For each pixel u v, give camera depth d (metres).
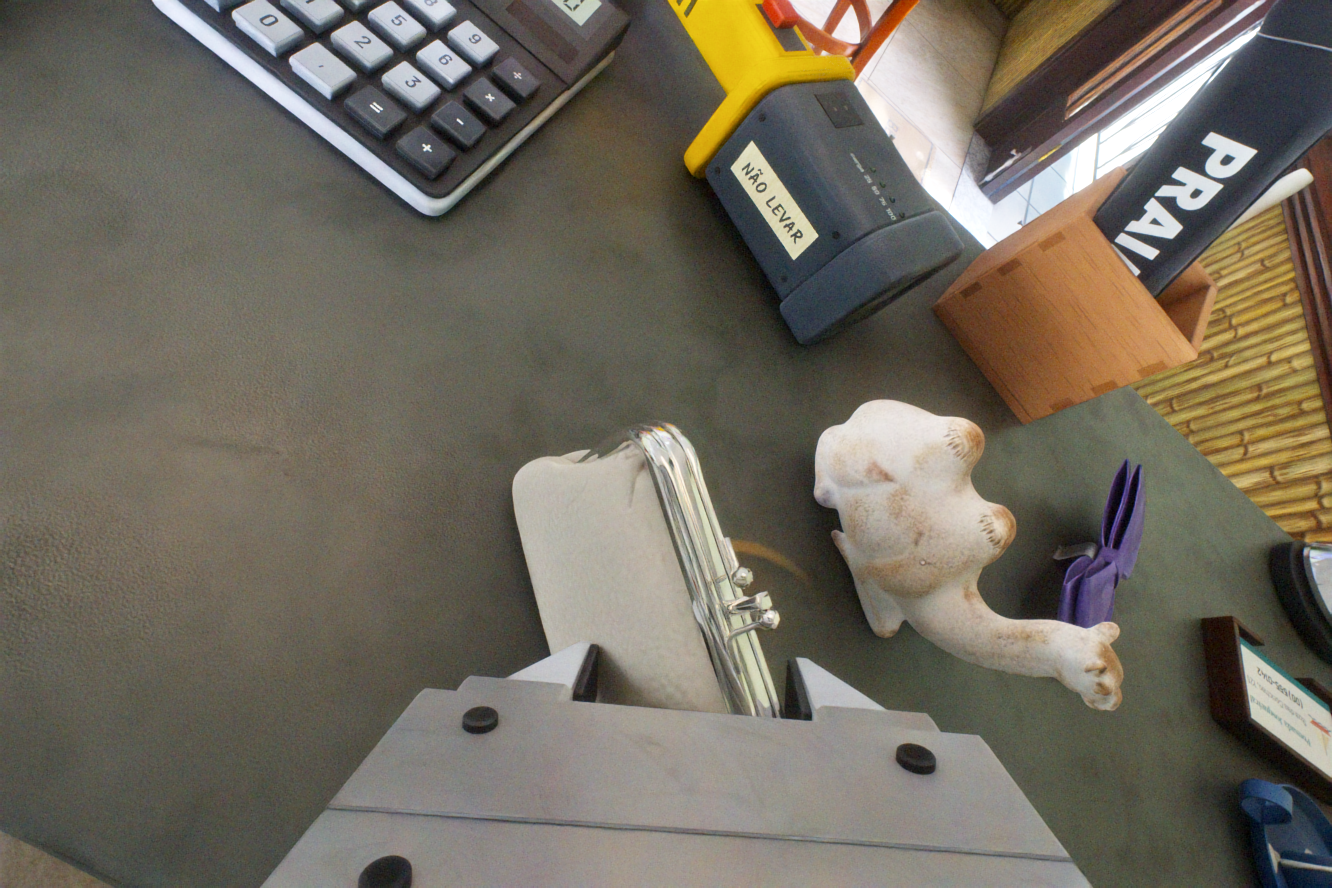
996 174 2.316
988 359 0.376
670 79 0.344
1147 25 2.094
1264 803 0.340
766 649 0.245
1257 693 0.373
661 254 0.294
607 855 0.085
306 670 0.175
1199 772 0.342
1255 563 0.457
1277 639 0.432
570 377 0.248
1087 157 3.011
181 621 0.167
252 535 0.181
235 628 0.171
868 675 0.263
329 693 0.176
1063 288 0.332
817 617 0.262
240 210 0.211
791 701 0.159
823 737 0.113
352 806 0.092
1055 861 0.088
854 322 0.331
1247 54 0.261
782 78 0.272
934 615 0.249
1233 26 1.781
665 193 0.310
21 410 0.167
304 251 0.217
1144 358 0.325
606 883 0.081
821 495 0.277
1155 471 0.439
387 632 0.188
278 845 0.160
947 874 0.084
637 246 0.289
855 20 2.397
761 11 0.289
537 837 0.088
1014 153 2.245
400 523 0.200
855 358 0.332
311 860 0.082
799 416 0.298
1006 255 0.356
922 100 2.418
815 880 0.082
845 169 0.271
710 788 0.099
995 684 0.296
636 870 0.083
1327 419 0.753
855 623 0.270
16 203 0.183
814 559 0.272
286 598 0.179
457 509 0.210
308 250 0.217
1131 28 2.115
